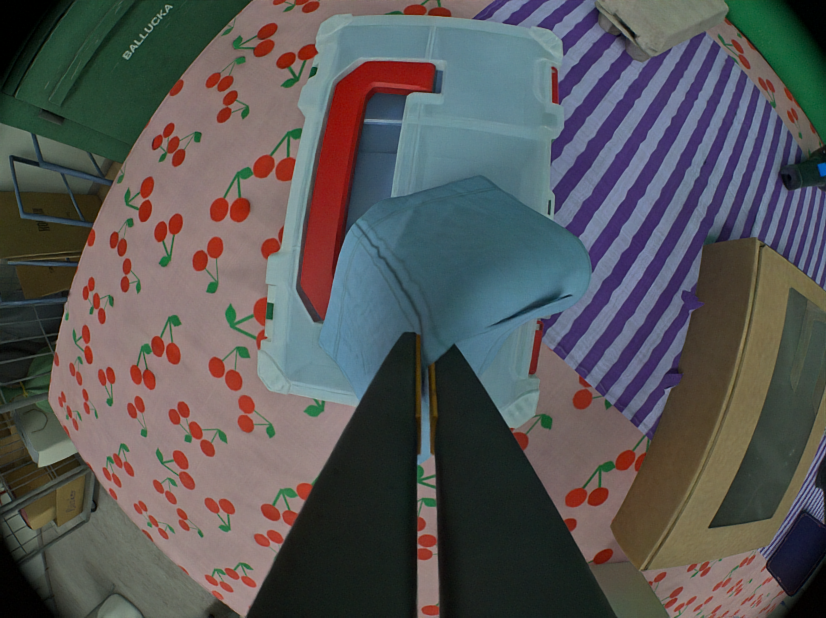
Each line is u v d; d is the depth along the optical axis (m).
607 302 0.291
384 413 0.073
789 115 0.249
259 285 0.311
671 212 0.280
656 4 0.198
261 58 0.298
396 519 0.051
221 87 0.302
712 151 0.270
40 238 0.666
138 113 0.623
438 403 0.077
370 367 0.152
